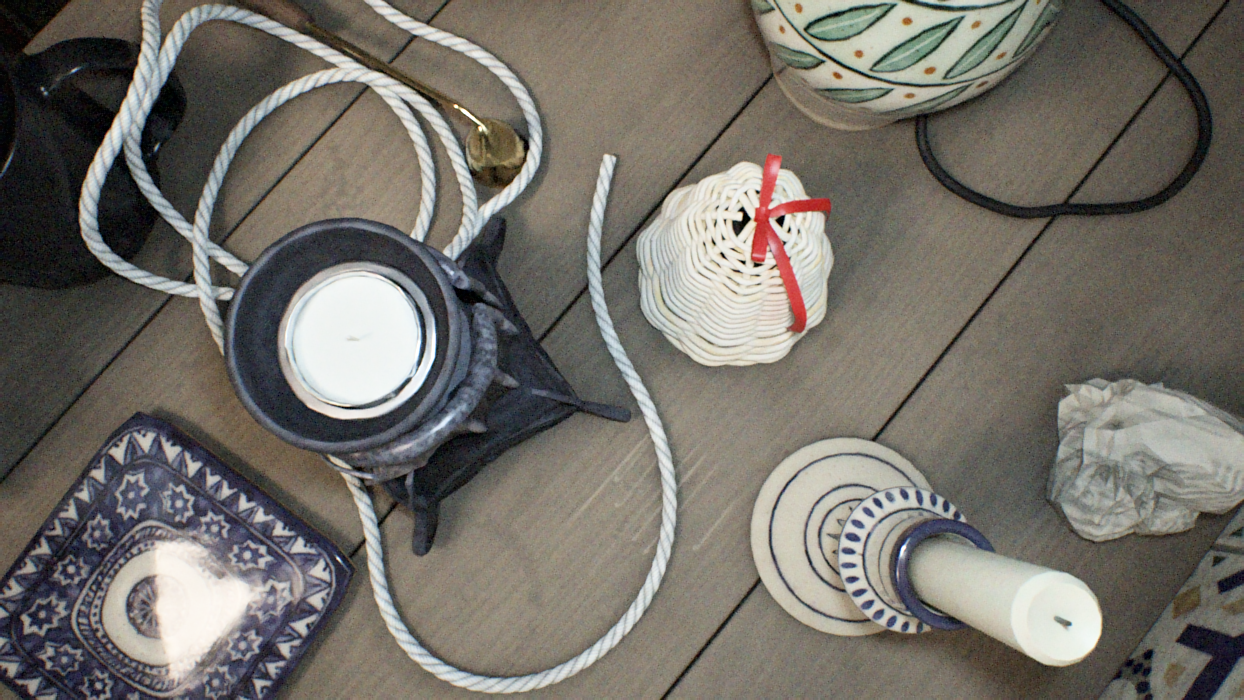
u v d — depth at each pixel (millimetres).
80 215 324
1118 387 334
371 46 391
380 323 226
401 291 223
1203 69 386
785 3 287
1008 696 349
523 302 374
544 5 393
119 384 371
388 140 385
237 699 342
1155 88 386
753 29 390
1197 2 390
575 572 358
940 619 238
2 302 376
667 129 384
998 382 367
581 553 359
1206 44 387
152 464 355
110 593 348
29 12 1309
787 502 348
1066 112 383
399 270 227
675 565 358
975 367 368
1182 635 341
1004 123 383
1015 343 369
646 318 372
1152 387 317
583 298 374
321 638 355
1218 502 301
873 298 373
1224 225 376
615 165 382
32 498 364
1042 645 175
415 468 284
